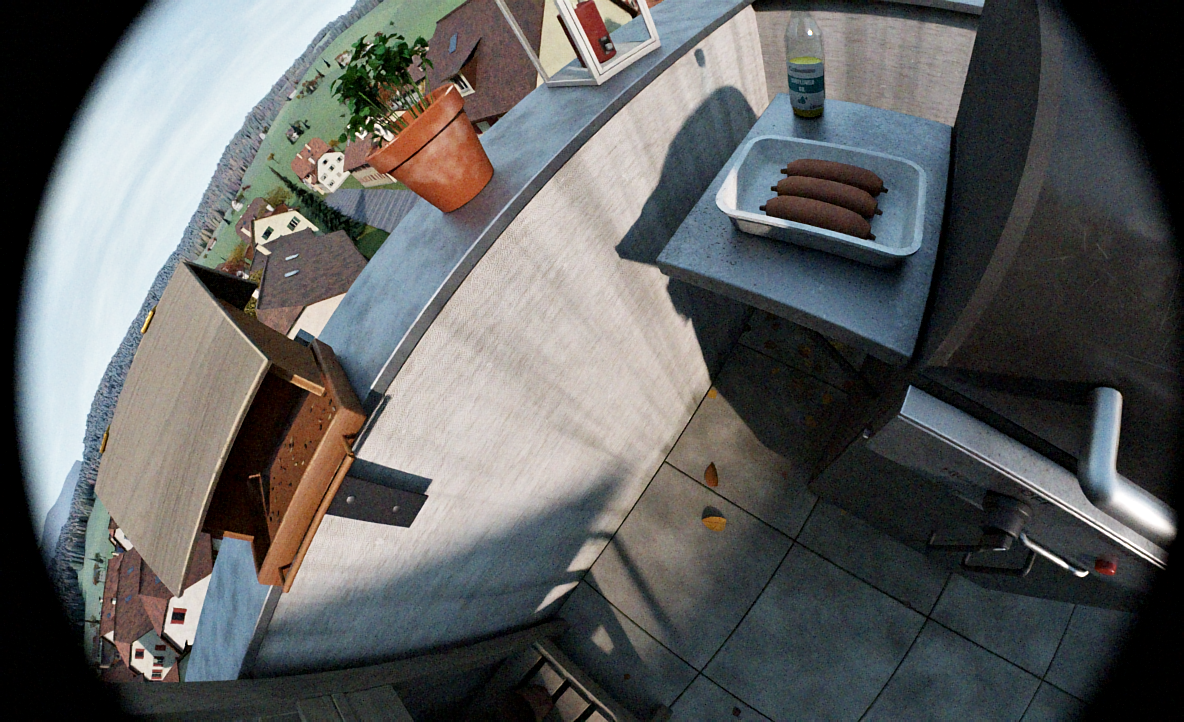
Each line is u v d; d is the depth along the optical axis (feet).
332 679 1.237
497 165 1.400
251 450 1.069
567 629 3.444
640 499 3.842
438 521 1.691
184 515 0.564
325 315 56.197
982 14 0.528
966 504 1.078
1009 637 1.664
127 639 49.638
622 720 2.302
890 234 0.951
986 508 0.710
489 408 1.667
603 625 3.381
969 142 0.704
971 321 0.516
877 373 1.633
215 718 0.637
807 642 2.571
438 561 1.805
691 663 2.891
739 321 3.943
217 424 0.609
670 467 3.862
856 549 2.755
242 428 1.017
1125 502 0.235
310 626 1.221
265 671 1.037
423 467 1.491
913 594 2.327
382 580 1.519
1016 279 0.394
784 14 1.647
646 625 3.228
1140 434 0.273
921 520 1.609
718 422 3.854
